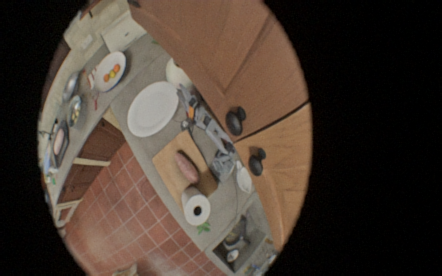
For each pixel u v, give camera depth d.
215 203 0.715
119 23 0.711
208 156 0.754
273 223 0.194
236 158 0.753
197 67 0.218
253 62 0.101
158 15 0.206
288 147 0.098
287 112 0.083
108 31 0.699
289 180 0.113
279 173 0.142
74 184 1.022
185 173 0.670
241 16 0.076
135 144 0.760
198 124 0.512
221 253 0.832
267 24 0.051
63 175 0.711
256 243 0.699
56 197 0.664
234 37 0.108
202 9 0.112
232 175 0.739
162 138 0.766
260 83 0.108
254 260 0.630
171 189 0.707
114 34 0.716
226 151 0.499
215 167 0.722
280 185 0.141
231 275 0.608
